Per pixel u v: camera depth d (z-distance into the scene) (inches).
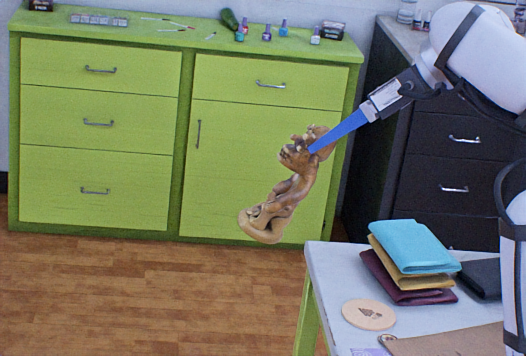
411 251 65.53
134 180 129.70
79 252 128.88
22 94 122.63
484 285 67.02
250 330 115.87
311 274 69.25
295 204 50.81
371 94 45.68
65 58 120.99
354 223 140.05
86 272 124.05
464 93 43.21
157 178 129.89
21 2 128.73
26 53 120.22
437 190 123.95
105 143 126.82
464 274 68.62
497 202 39.58
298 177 50.36
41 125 124.80
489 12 42.45
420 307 65.33
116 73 122.53
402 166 122.00
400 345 59.94
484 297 66.52
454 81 42.89
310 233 136.13
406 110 119.19
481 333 62.80
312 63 124.97
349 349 59.21
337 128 47.41
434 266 65.03
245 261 132.49
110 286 121.48
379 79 131.25
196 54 122.40
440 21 41.70
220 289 124.30
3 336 108.08
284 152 49.75
